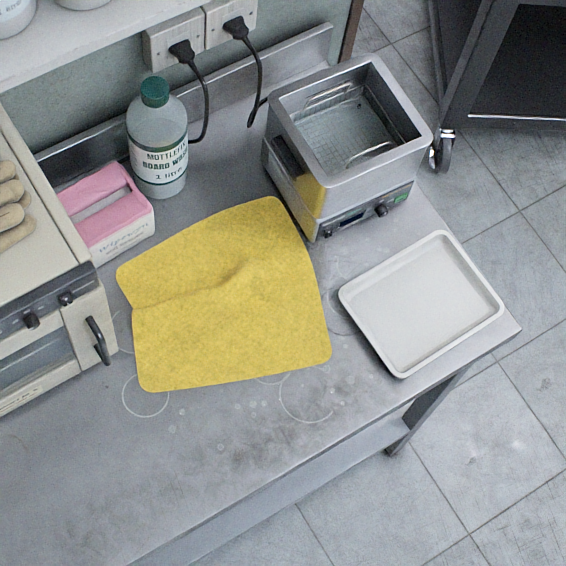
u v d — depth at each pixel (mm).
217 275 1404
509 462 2177
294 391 1346
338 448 1906
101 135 1391
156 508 1265
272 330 1376
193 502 1272
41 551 1228
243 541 2056
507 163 2498
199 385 1335
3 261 1064
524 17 2454
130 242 1389
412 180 1410
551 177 2493
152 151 1315
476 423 2208
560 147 2534
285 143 1331
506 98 2343
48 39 950
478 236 2404
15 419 1295
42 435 1290
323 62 1574
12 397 1242
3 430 1287
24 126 1310
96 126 1385
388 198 1419
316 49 1527
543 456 2189
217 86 1456
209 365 1348
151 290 1386
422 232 1464
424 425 2195
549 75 2385
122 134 1421
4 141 1125
